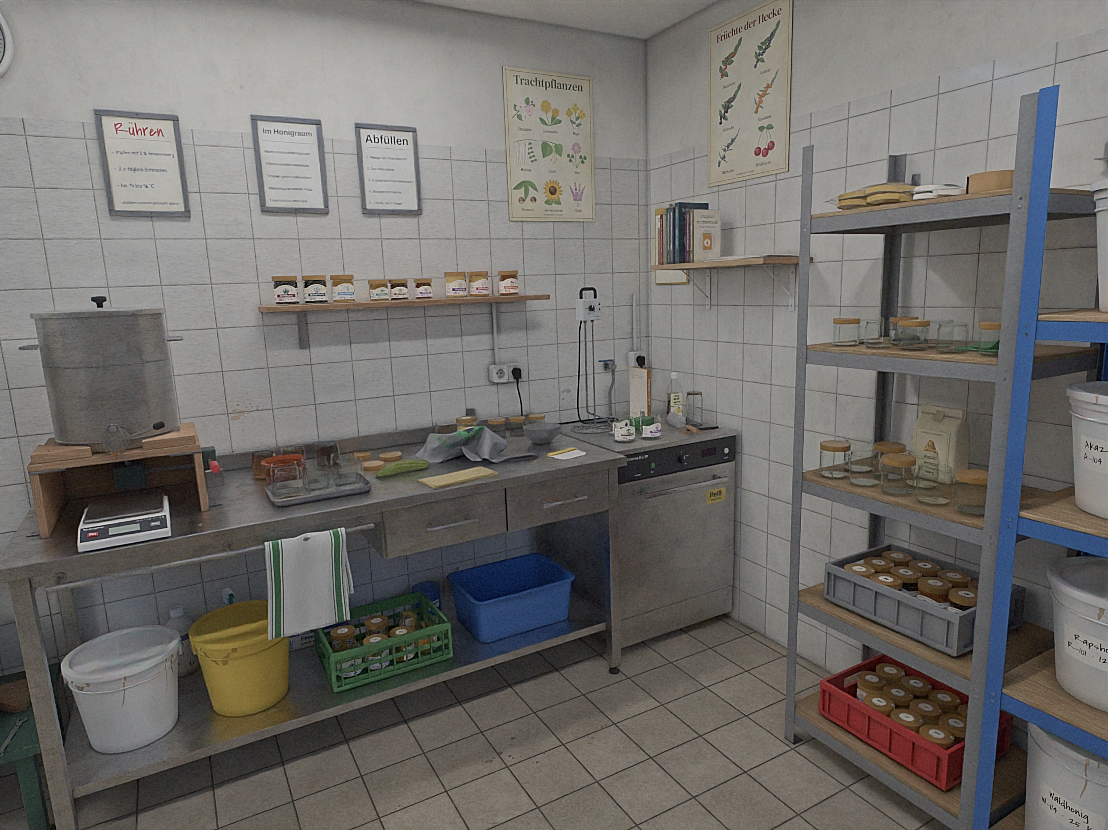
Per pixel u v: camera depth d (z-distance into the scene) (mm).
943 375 1627
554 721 2356
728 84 2660
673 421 2903
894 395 2215
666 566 2752
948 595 1856
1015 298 1467
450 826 1913
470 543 2998
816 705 2195
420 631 2313
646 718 2354
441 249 2743
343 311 2594
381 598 2836
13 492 2184
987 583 1593
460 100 2692
